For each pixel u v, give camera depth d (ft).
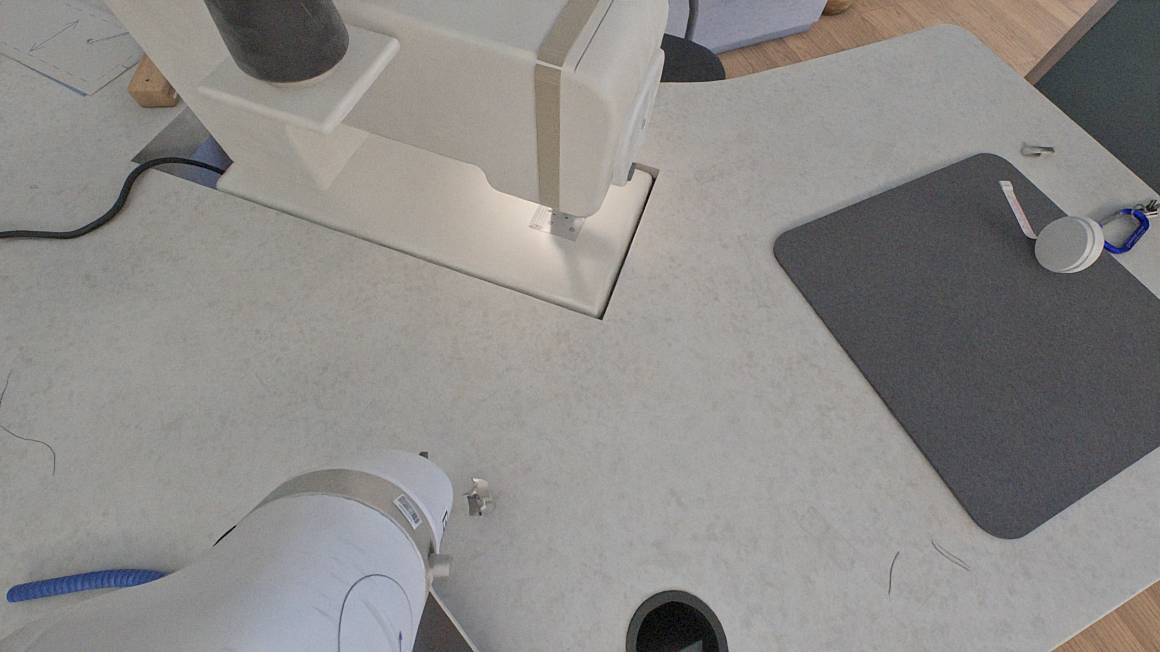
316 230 1.540
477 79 0.982
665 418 1.327
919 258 1.580
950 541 1.223
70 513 1.163
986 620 1.150
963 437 1.327
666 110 1.842
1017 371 1.420
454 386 1.340
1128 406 1.388
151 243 1.493
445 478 0.812
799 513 1.236
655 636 1.490
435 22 0.928
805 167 1.748
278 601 0.405
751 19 5.446
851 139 1.819
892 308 1.494
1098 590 1.189
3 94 1.729
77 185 1.574
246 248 1.500
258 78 0.814
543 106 0.977
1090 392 1.402
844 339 1.440
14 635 0.434
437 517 0.714
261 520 0.526
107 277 1.436
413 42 0.958
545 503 1.219
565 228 1.586
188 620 0.385
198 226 1.527
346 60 0.889
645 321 1.452
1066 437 1.340
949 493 1.274
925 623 1.142
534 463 1.260
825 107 1.888
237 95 0.840
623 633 1.107
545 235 1.570
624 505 1.226
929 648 1.121
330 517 0.534
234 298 1.425
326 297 1.440
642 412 1.331
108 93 1.753
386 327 1.407
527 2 0.970
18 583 1.097
